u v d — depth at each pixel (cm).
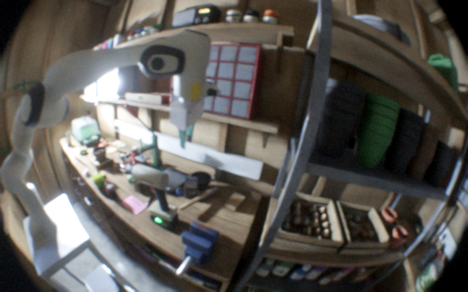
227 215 67.2
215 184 89.6
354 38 25.7
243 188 94.2
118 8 88.7
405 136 26.5
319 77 27.7
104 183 63.4
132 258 92.2
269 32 47.4
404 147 27.0
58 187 91.7
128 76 89.6
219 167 90.1
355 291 40.2
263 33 49.6
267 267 61.1
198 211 66.7
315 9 51.2
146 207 61.0
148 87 93.2
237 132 85.1
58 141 92.4
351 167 33.5
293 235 46.6
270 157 82.8
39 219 16.7
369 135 32.4
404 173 32.4
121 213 52.5
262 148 82.9
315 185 76.3
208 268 40.2
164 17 77.0
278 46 51.6
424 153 23.0
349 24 20.9
